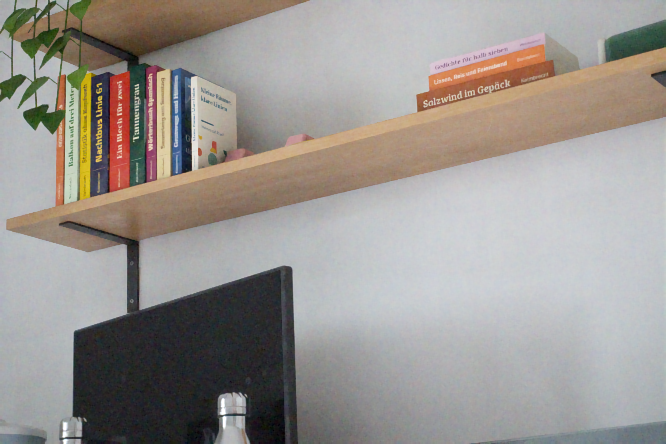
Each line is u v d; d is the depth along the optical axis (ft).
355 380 7.538
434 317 7.349
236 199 7.868
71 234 8.414
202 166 7.626
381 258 7.608
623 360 6.725
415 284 7.455
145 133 7.853
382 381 7.443
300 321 7.818
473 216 7.345
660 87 6.467
